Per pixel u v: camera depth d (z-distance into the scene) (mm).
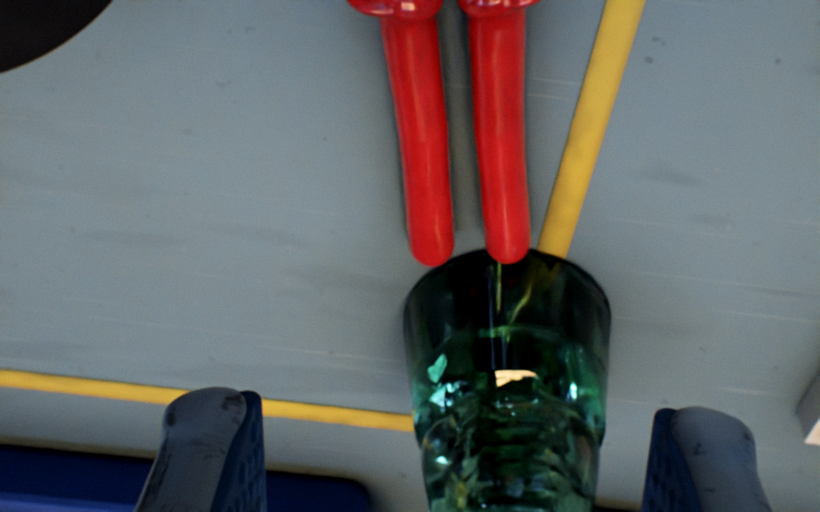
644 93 374
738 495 140
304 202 418
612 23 355
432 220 395
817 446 512
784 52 360
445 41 363
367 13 330
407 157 377
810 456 518
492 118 360
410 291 450
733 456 147
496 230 398
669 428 153
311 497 536
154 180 413
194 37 367
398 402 503
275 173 408
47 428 531
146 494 140
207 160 405
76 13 308
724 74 367
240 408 153
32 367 497
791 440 510
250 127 393
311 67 373
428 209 391
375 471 544
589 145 391
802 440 509
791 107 376
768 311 448
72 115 393
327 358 483
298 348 479
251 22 362
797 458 519
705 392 488
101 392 508
